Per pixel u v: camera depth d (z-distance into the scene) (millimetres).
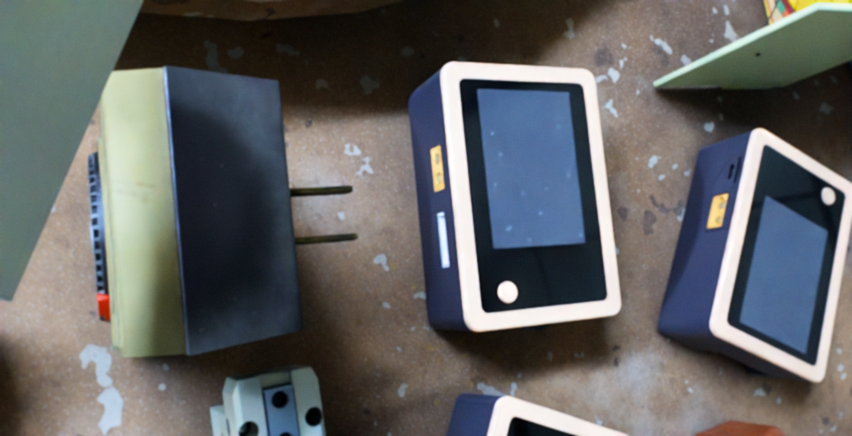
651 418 340
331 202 289
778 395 374
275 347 273
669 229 358
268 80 190
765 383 371
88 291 250
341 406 281
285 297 185
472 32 325
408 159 305
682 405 348
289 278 186
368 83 302
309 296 281
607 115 350
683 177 365
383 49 306
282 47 288
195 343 173
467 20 325
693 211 354
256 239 183
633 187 352
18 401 238
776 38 310
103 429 247
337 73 297
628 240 347
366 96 301
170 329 172
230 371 266
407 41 311
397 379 291
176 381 258
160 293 172
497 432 264
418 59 312
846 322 401
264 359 271
